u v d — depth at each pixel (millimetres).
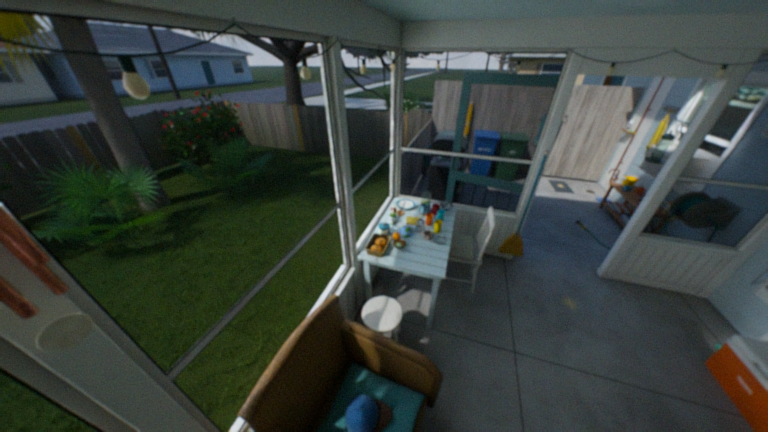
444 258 2035
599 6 1507
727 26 1657
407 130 5770
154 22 597
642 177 3858
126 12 547
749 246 2259
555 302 2556
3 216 360
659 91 3813
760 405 1642
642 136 4021
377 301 2002
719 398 1824
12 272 439
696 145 2019
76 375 544
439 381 1460
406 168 3767
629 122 4302
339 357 1637
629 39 1832
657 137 3607
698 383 1911
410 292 2653
